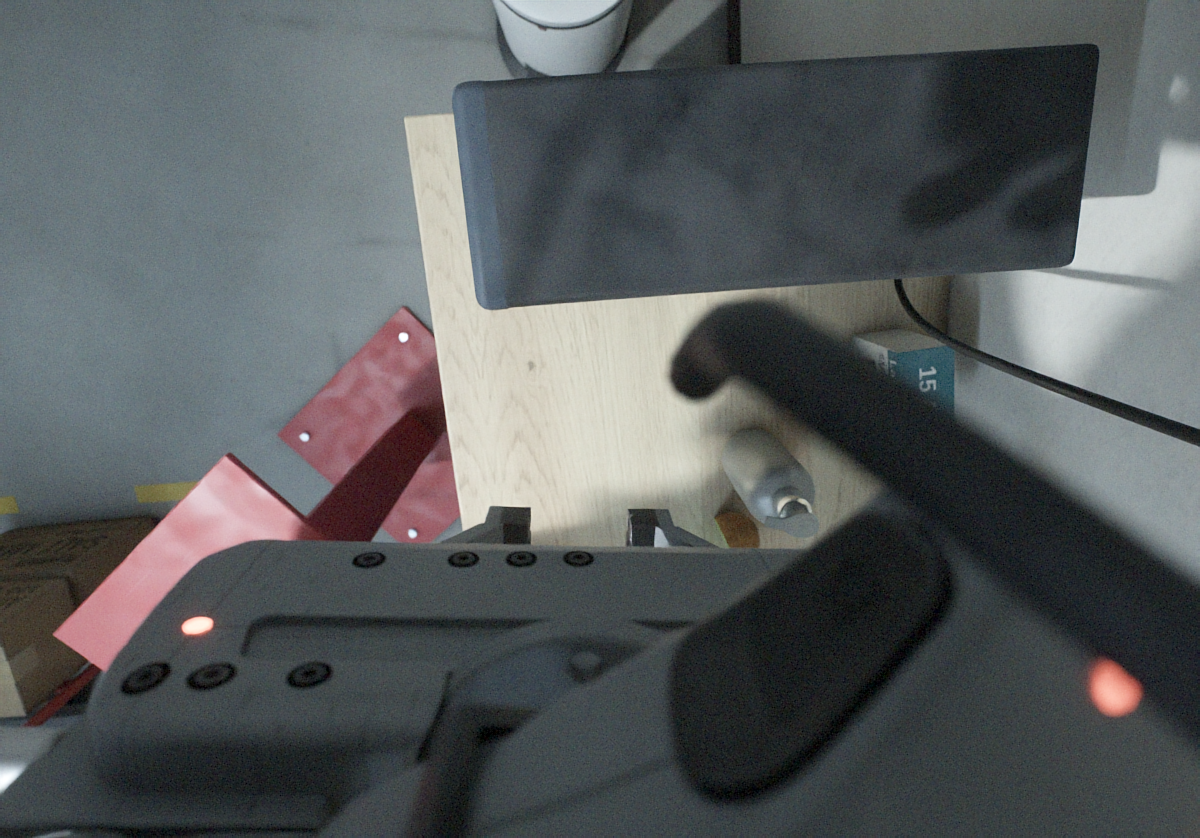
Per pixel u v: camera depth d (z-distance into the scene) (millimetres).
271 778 112
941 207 337
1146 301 404
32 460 1543
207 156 1374
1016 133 328
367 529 1059
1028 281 512
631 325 618
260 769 111
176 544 747
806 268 343
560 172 324
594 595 155
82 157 1362
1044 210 340
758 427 652
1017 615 51
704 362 55
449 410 633
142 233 1411
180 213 1403
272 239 1428
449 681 123
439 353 617
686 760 57
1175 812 56
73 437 1532
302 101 1353
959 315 612
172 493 1582
